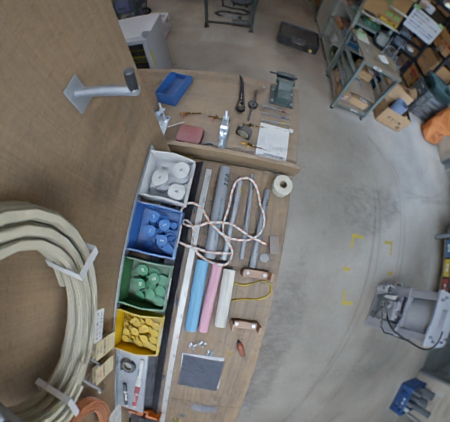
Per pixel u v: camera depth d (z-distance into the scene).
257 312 0.868
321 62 2.165
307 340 1.615
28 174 0.225
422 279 1.672
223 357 0.830
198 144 0.962
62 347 0.295
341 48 1.609
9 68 0.125
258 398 1.507
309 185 1.859
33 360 0.219
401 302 1.267
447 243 1.529
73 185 0.346
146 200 0.774
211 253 0.867
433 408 0.760
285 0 2.528
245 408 1.484
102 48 0.289
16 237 0.157
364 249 1.754
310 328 1.636
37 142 0.228
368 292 1.678
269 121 1.024
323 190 1.852
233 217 0.913
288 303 1.682
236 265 0.904
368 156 1.923
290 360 1.582
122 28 1.215
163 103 1.053
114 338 0.582
